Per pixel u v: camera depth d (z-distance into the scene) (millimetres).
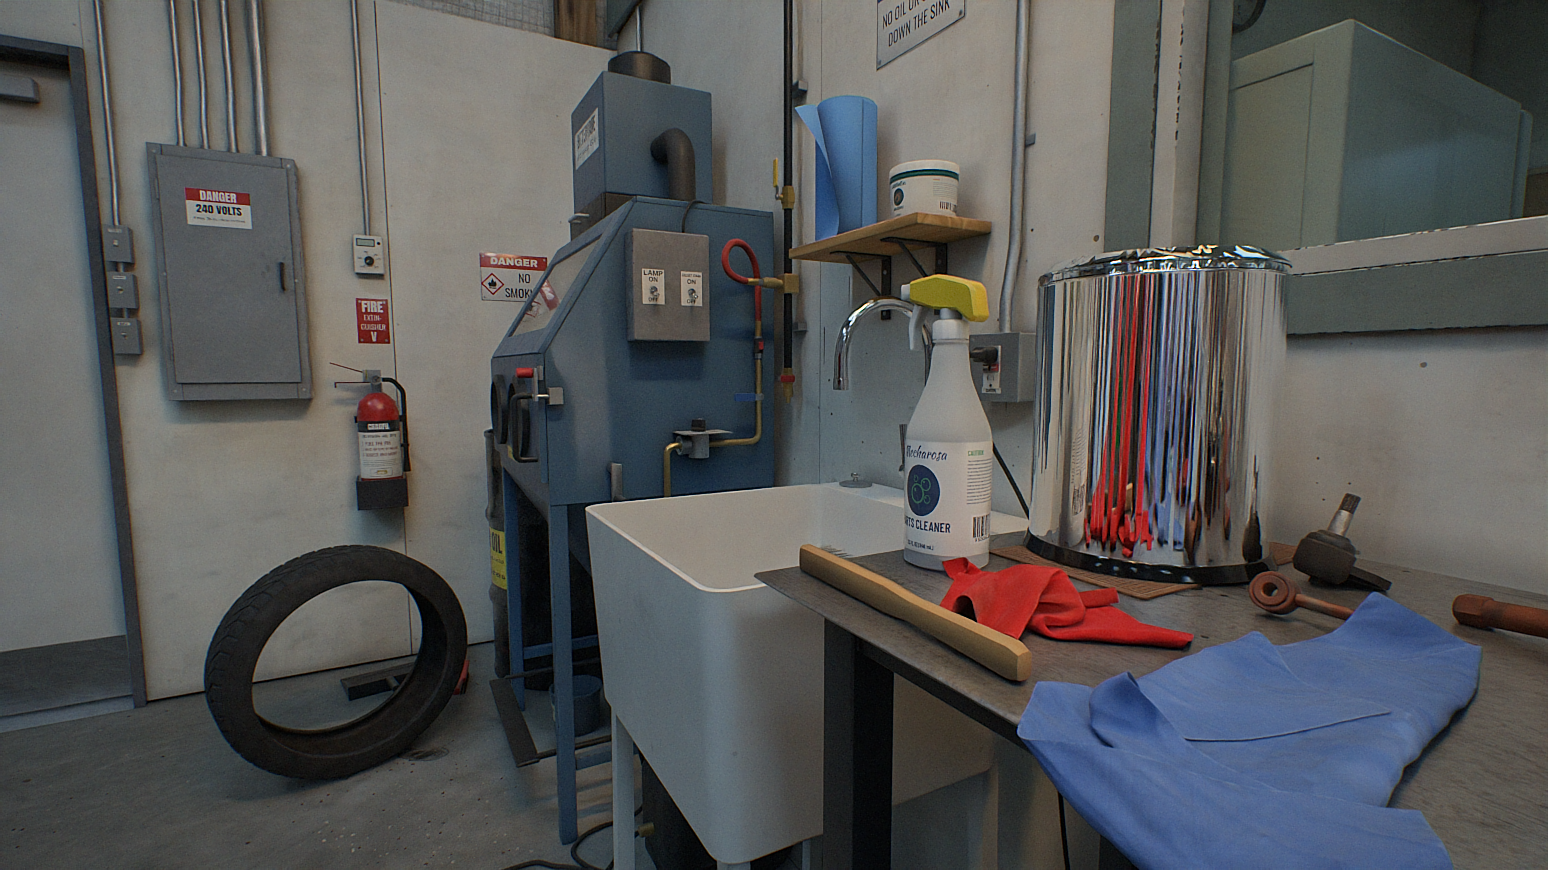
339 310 2475
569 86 2781
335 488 2517
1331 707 381
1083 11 994
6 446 2161
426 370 2625
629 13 2689
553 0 2838
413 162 2544
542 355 1503
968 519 676
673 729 902
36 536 2212
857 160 1319
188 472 2312
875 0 1397
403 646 2671
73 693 2287
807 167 1648
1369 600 505
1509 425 637
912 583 651
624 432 1604
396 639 2657
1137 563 656
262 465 2407
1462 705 399
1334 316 743
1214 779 324
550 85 2747
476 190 2653
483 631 2808
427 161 2566
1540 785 335
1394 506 714
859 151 1319
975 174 1188
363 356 2523
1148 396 641
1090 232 1002
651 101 1886
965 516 675
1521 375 629
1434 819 310
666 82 2012
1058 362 706
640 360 1608
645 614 956
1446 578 665
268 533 2433
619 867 1271
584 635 2404
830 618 567
